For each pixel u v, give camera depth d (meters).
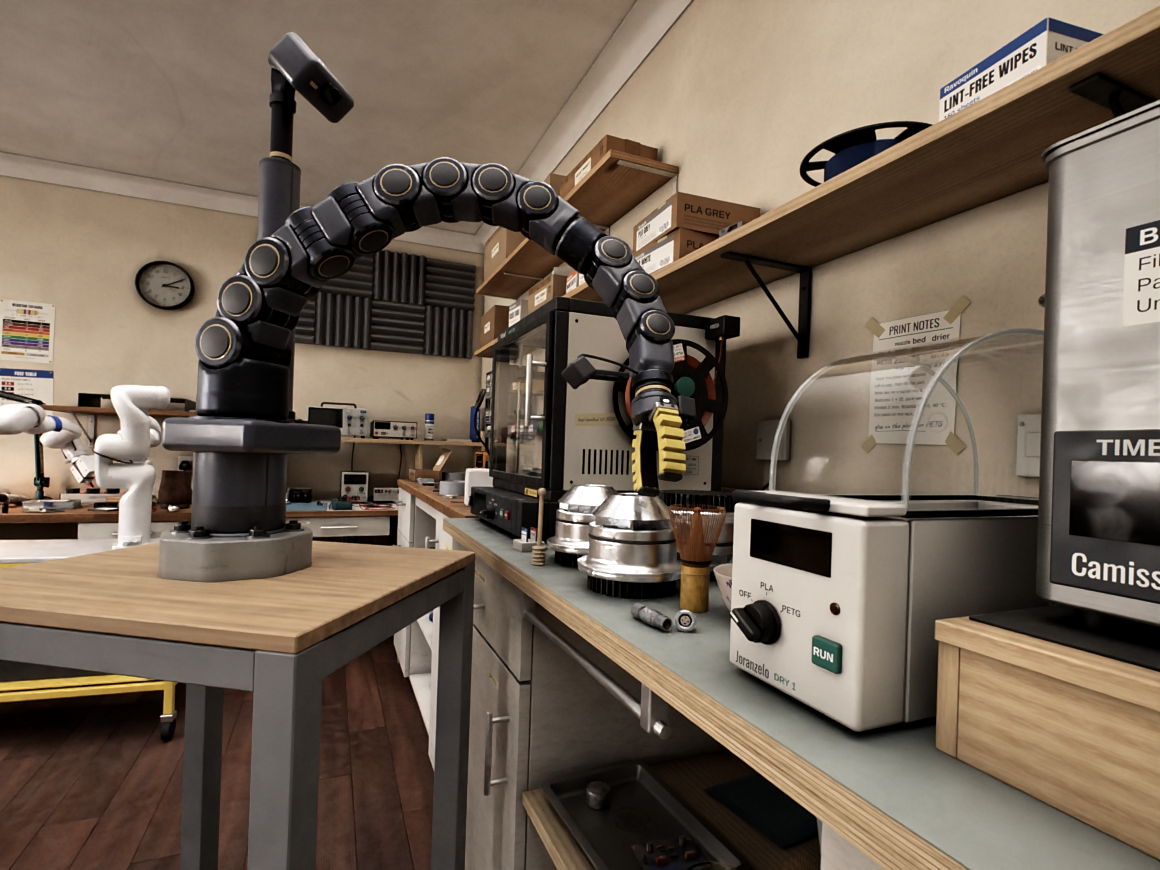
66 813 1.581
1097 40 0.527
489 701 0.974
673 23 1.630
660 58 1.697
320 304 3.219
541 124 2.299
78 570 0.662
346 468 3.322
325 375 3.274
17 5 1.749
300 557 0.699
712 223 1.211
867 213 0.874
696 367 1.019
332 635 0.518
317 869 1.404
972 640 0.304
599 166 1.567
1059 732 0.270
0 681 1.902
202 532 0.644
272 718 0.465
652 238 1.279
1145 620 0.275
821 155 1.117
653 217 1.278
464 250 3.564
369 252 0.700
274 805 0.464
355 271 3.317
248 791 1.707
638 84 1.819
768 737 0.335
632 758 0.899
